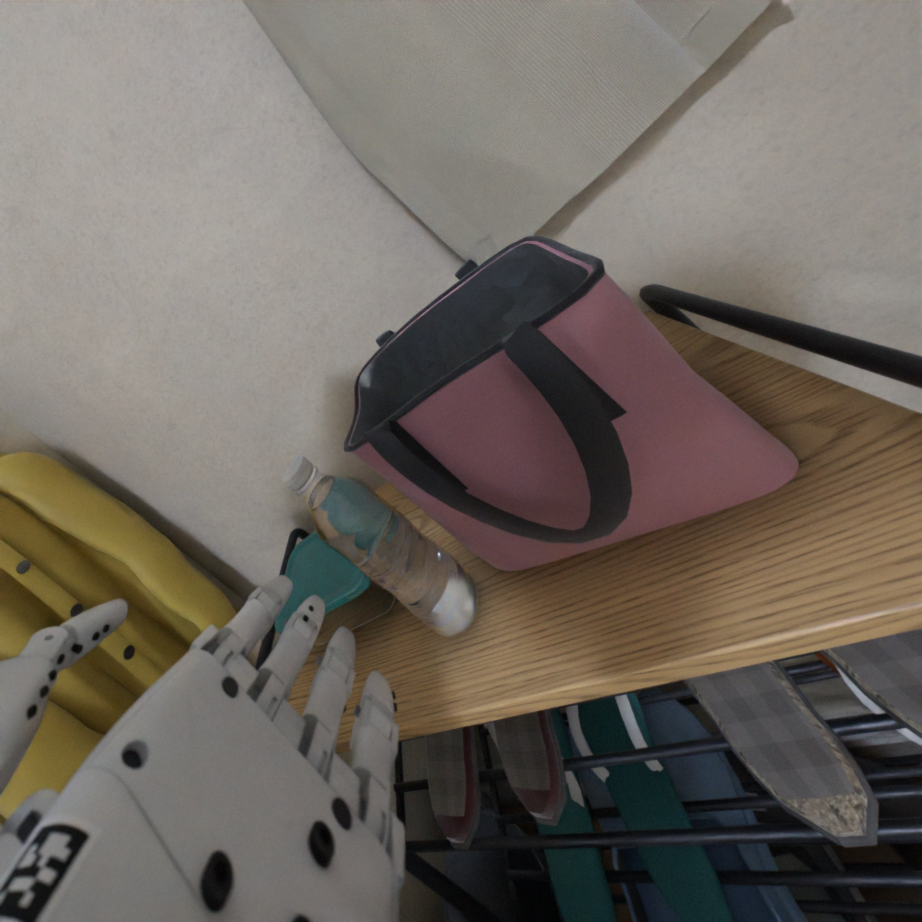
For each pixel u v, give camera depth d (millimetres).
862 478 187
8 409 750
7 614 496
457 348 387
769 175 331
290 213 455
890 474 181
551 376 194
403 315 466
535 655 247
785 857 484
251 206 464
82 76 457
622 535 249
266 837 75
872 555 169
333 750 112
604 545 259
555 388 194
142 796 71
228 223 480
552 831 424
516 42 291
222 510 697
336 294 478
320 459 589
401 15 305
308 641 149
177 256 518
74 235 549
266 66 402
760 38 302
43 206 544
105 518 654
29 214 556
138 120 460
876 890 471
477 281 342
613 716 448
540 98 306
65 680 487
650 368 203
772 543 197
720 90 319
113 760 75
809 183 327
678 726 495
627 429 213
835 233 335
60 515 626
